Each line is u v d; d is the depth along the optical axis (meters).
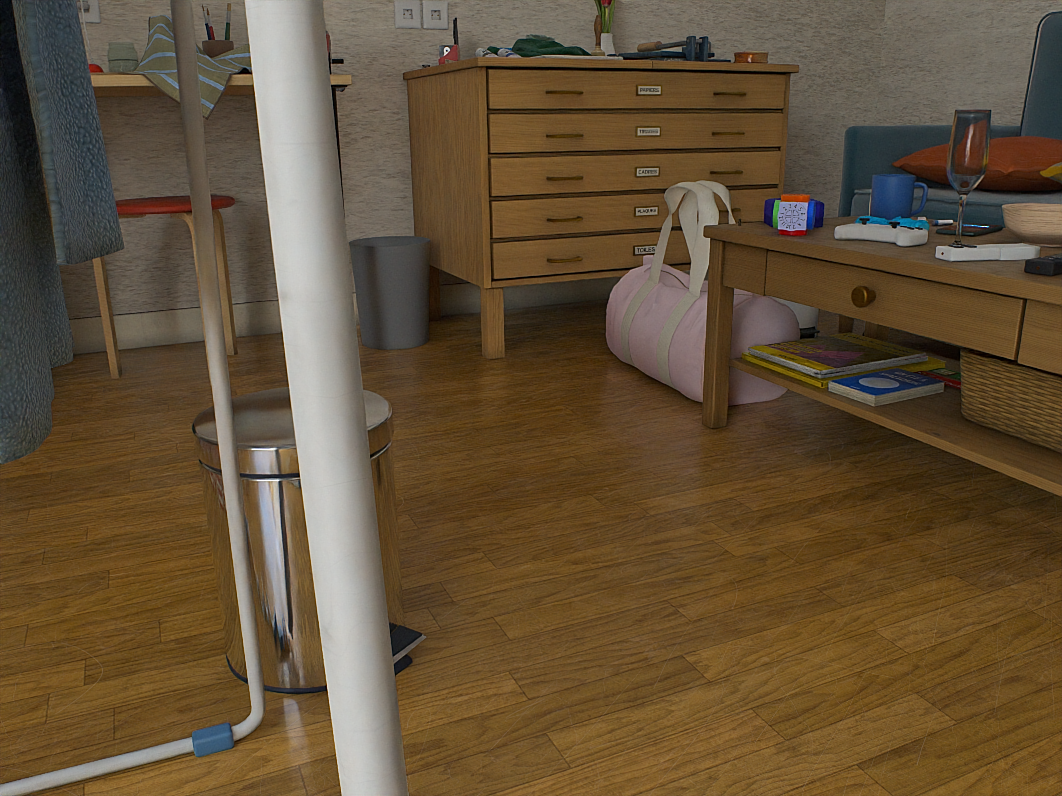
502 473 1.627
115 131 2.431
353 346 0.178
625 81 2.329
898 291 1.339
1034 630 1.097
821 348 1.763
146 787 0.853
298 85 0.165
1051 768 0.858
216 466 0.929
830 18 3.298
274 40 0.163
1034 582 1.212
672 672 1.029
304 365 0.173
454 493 1.542
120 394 2.145
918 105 3.316
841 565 1.271
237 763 0.887
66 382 2.255
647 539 1.361
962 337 1.242
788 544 1.338
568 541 1.359
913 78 3.318
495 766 0.881
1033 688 0.983
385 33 2.658
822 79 3.359
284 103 0.165
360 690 0.185
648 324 2.128
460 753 0.900
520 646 1.086
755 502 1.488
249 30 0.166
